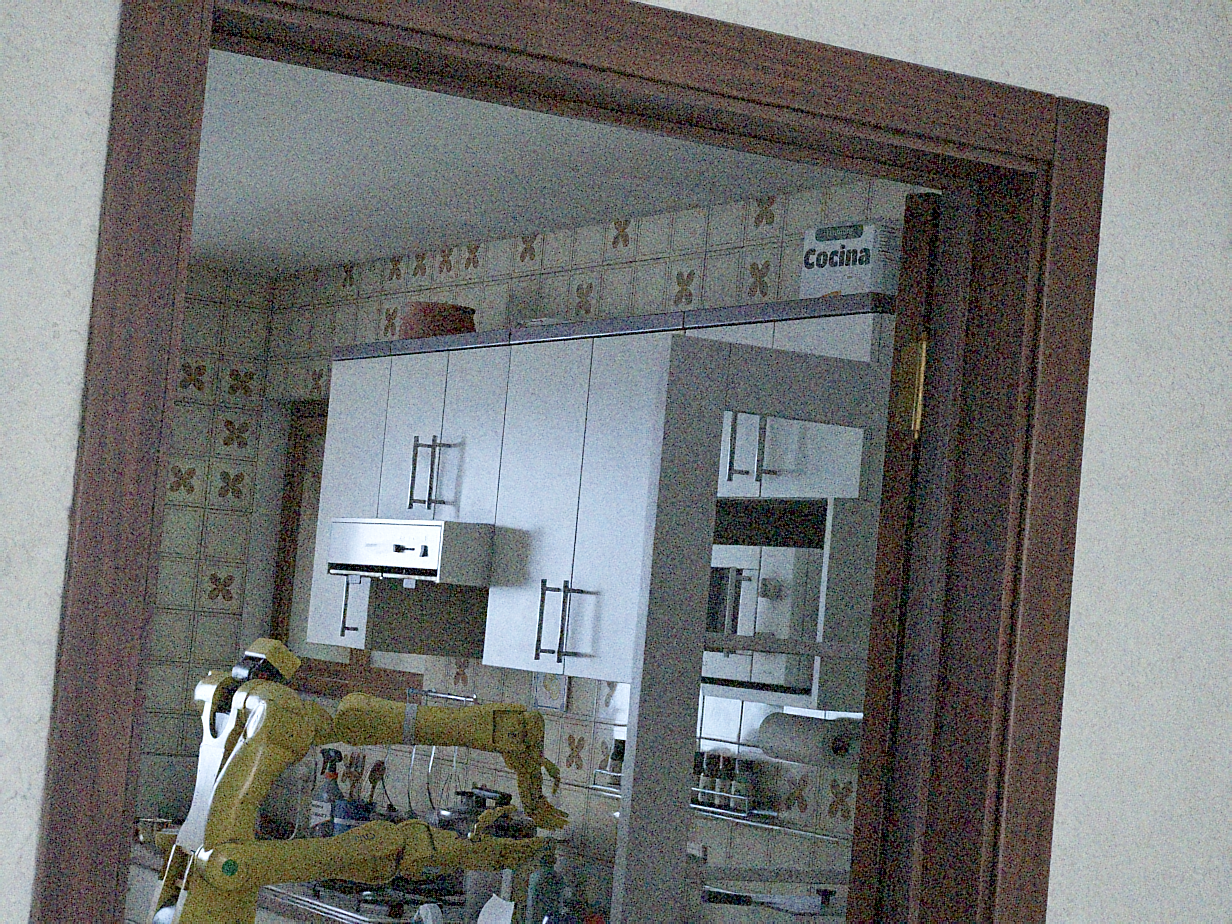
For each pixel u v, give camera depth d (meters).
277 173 6.005
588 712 6.149
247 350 7.957
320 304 7.694
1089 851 2.659
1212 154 2.744
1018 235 2.643
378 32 2.276
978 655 2.628
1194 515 2.730
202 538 7.883
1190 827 2.725
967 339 2.696
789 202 5.655
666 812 4.327
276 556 8.000
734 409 4.394
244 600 7.948
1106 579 2.672
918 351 2.753
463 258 6.941
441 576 5.820
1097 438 2.667
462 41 2.310
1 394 2.112
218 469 7.909
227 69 4.842
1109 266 2.676
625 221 6.241
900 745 2.720
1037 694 2.611
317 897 6.039
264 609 7.980
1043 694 2.614
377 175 5.907
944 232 2.748
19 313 2.120
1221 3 2.752
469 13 2.306
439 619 6.485
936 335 2.741
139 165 2.156
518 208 6.209
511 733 5.427
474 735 5.420
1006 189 2.667
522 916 5.830
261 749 4.940
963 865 2.614
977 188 2.708
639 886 4.302
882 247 5.138
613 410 5.491
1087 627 2.659
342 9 2.246
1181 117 2.724
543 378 5.762
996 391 2.647
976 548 2.648
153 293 2.162
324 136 5.463
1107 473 2.673
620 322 5.493
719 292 5.855
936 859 2.651
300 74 4.828
